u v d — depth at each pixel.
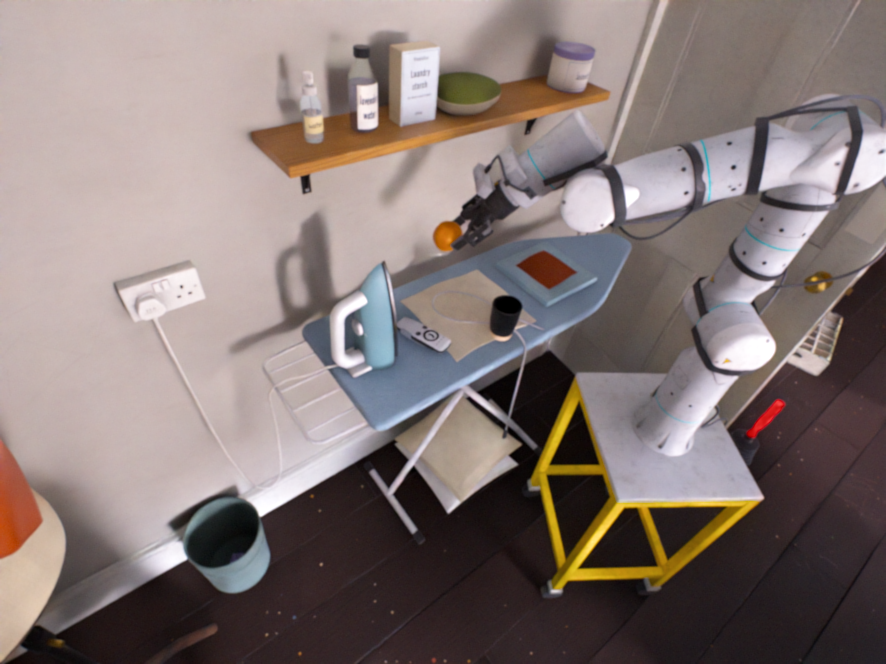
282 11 0.856
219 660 1.473
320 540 1.745
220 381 1.294
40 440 1.078
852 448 2.219
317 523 1.787
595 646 1.579
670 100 1.550
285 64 0.912
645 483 1.187
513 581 1.699
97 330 1.004
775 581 1.770
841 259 1.291
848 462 2.163
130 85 0.788
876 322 2.883
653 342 1.915
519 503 1.904
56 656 1.005
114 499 1.321
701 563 1.795
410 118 1.018
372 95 0.928
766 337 0.961
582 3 1.260
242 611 1.569
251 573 1.553
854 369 2.586
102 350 1.038
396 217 1.320
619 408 1.344
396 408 1.100
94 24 0.718
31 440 1.065
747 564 1.806
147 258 0.976
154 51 0.780
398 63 0.939
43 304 0.910
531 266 1.488
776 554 1.841
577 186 0.849
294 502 1.836
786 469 2.111
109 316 1.001
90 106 0.773
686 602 1.695
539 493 1.906
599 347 2.189
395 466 1.974
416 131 1.006
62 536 0.856
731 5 1.322
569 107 1.215
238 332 1.231
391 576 1.679
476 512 1.865
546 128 1.472
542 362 2.443
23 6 0.663
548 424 2.180
